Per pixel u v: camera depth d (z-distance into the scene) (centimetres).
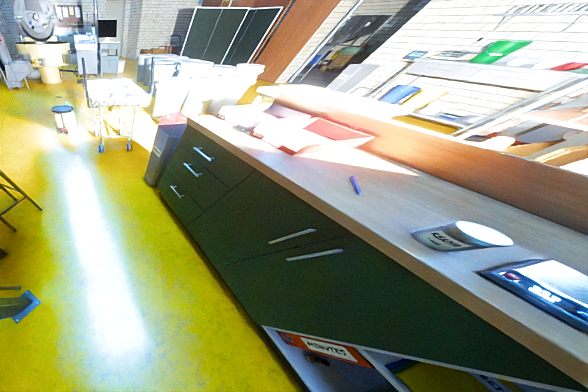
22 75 413.0
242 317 100.0
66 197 168.5
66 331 95.2
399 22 528.2
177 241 134.8
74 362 86.5
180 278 115.2
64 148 234.4
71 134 263.9
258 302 84.5
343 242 50.7
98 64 563.8
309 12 400.1
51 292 109.0
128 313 101.2
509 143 98.9
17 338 93.0
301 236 60.5
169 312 101.6
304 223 58.7
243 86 276.1
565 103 217.7
